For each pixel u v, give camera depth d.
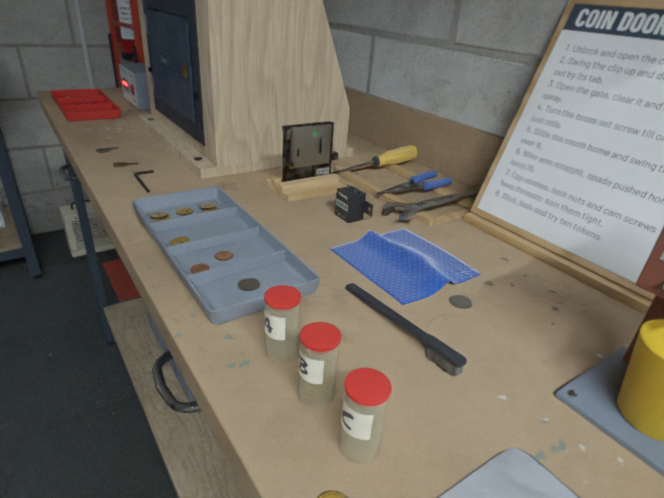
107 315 1.567
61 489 1.210
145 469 1.276
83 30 2.076
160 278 0.519
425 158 0.927
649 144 0.536
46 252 2.219
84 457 1.295
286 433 0.350
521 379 0.418
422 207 0.705
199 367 0.403
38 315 1.812
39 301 1.888
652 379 0.343
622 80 0.563
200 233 0.610
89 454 1.304
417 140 0.934
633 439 0.360
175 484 1.059
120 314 1.576
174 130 0.952
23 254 1.957
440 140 0.884
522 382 0.415
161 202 0.668
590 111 0.589
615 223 0.557
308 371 0.354
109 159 0.841
